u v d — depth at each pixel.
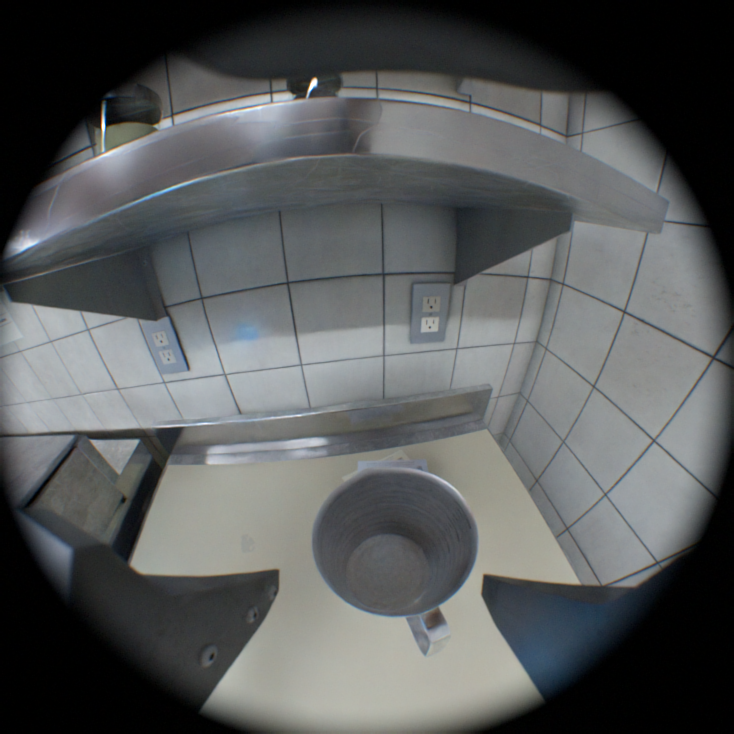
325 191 0.181
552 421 0.479
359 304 0.416
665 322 0.205
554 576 0.226
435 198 0.236
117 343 0.363
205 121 0.064
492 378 0.554
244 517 0.347
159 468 0.432
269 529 0.333
